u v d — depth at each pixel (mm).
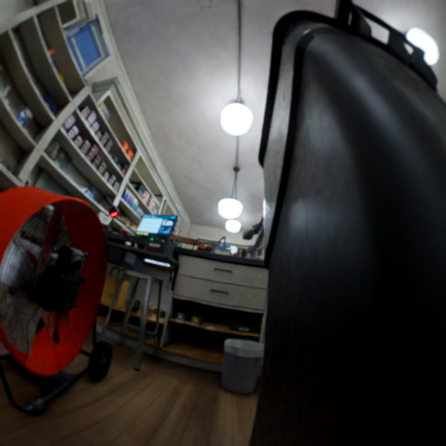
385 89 106
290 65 282
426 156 73
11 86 523
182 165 3858
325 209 192
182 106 2506
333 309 145
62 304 437
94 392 456
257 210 5099
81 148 1447
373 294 96
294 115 307
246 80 1988
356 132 132
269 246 481
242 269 1390
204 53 1720
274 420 185
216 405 647
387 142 101
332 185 177
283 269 345
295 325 231
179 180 4410
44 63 681
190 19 1311
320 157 209
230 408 629
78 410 277
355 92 133
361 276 114
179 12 1219
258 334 1201
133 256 1369
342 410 72
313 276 204
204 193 4776
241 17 1244
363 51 154
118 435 251
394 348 61
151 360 1067
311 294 201
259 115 2450
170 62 1857
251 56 1678
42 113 939
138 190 2680
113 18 1151
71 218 694
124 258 1250
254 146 3034
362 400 60
